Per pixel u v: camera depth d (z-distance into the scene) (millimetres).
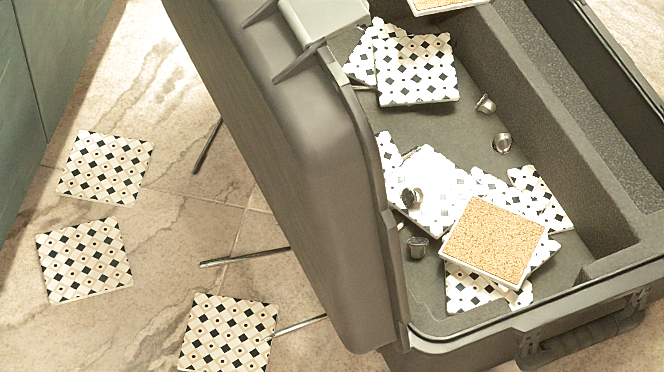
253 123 1117
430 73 1624
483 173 1560
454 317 1328
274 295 1519
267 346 1470
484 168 1581
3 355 1462
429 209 1508
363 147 939
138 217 1576
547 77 1620
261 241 1562
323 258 1078
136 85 1695
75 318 1493
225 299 1504
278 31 977
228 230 1569
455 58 1683
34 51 1393
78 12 1510
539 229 1492
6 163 1379
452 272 1478
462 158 1587
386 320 1199
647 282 1366
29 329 1483
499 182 1553
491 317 1331
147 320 1494
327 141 935
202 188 1604
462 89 1653
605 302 1354
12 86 1350
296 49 966
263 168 1219
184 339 1472
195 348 1466
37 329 1483
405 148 1590
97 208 1581
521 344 1357
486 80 1626
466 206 1504
